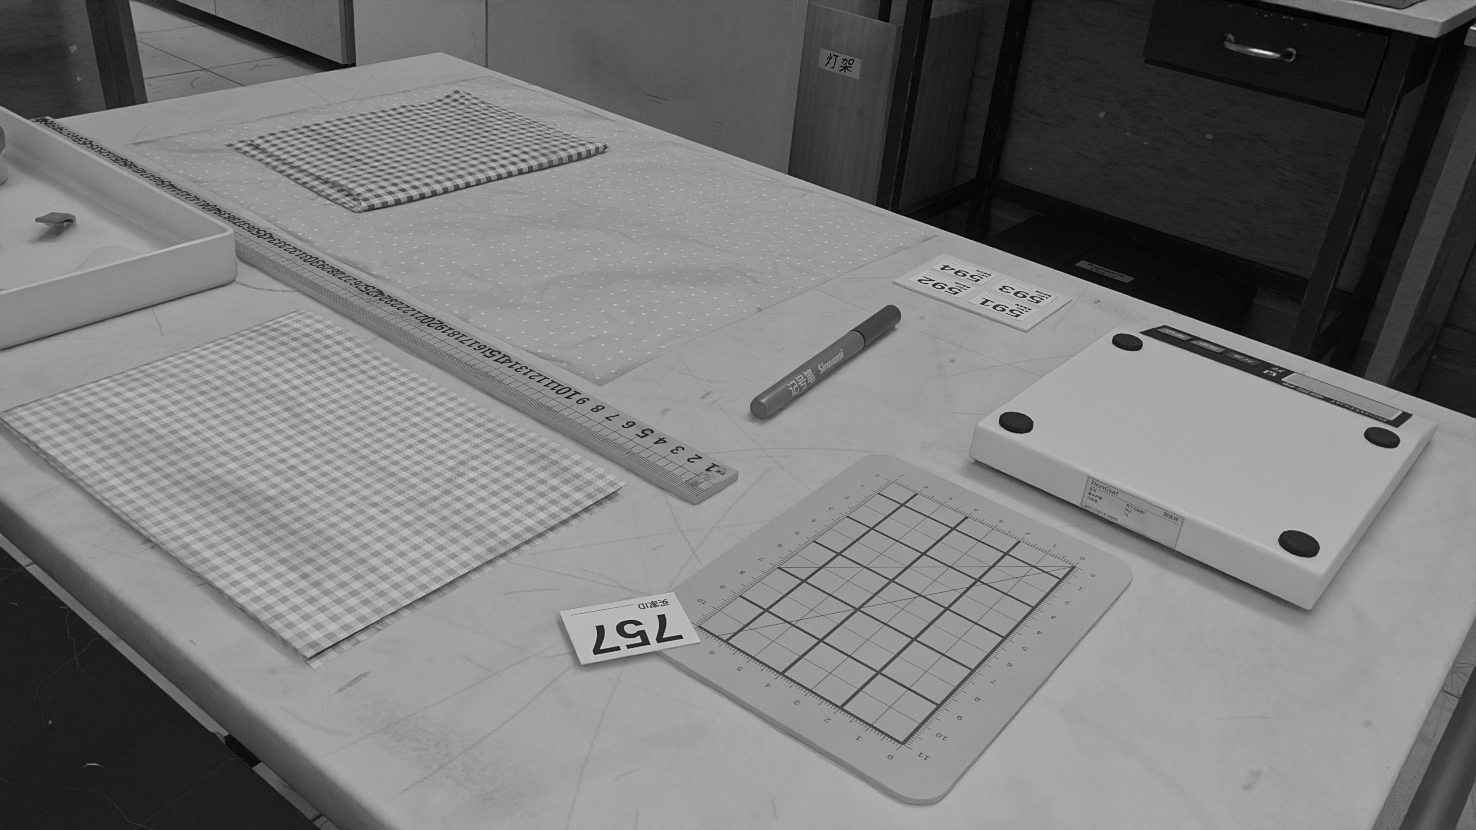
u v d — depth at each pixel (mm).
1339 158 2401
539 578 502
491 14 2899
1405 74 1865
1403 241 2379
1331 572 532
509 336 675
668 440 591
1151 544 563
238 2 3696
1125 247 2626
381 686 442
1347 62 1910
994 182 2802
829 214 875
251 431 565
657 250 793
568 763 419
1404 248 2382
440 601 484
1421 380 2393
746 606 494
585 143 929
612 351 672
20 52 2163
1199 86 2518
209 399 580
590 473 558
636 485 565
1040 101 2736
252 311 674
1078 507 584
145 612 464
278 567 485
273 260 719
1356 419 636
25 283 668
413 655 457
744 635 479
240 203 795
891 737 440
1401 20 1820
